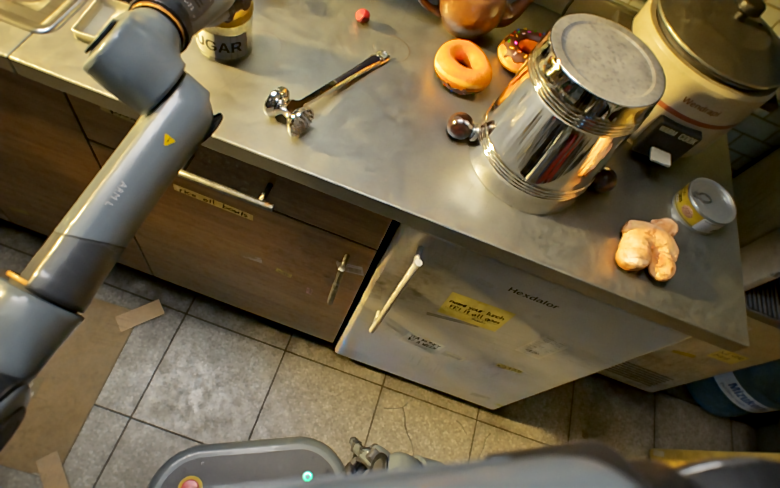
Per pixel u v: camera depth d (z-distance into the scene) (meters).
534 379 1.077
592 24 0.581
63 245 0.414
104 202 0.432
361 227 0.763
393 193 0.647
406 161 0.676
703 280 0.709
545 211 0.683
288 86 0.688
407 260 0.789
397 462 0.679
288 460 1.014
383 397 1.370
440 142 0.707
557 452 0.188
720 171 0.833
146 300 1.336
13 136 0.843
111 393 1.213
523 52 0.850
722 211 0.736
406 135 0.698
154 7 0.480
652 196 0.763
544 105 0.561
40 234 1.347
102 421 1.180
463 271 0.766
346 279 0.941
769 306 0.994
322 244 0.848
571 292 0.726
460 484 0.127
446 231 0.651
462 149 0.711
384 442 1.316
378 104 0.712
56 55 0.620
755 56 0.652
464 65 0.785
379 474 0.145
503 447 1.386
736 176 1.110
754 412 1.472
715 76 0.647
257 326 1.377
